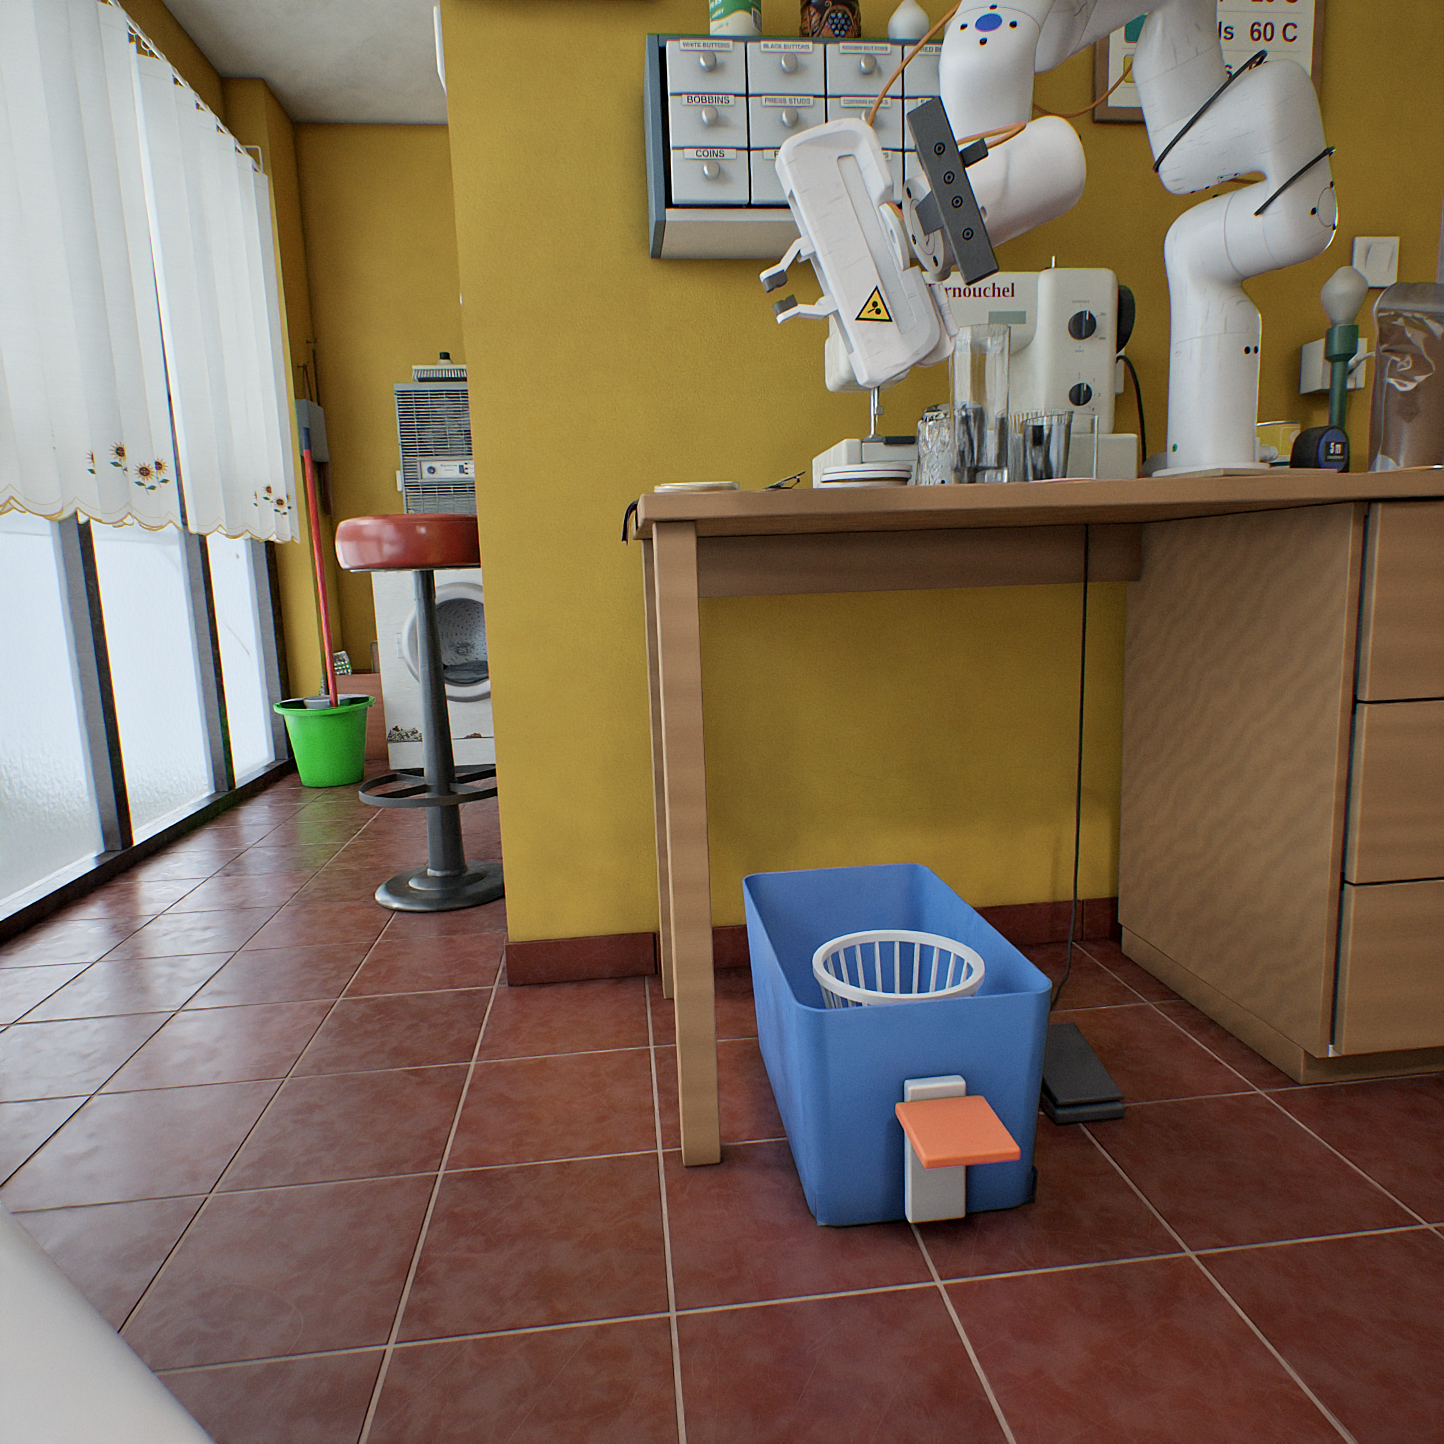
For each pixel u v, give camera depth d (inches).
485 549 59.28
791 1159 43.51
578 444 58.95
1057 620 63.99
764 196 51.29
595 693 61.35
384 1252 38.42
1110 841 66.82
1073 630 64.22
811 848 64.50
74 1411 8.71
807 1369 32.05
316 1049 55.55
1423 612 43.01
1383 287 62.84
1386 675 43.28
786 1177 42.24
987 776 65.10
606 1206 40.72
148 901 83.49
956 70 29.65
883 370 31.17
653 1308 34.96
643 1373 32.13
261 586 136.99
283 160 138.27
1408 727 43.79
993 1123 35.04
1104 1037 53.58
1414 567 42.64
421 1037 56.55
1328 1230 37.70
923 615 62.94
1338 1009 46.09
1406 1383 30.65
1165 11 38.30
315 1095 50.52
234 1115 48.89
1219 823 53.47
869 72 50.35
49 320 78.34
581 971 63.65
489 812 111.16
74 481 80.43
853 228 30.14
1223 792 52.97
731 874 64.16
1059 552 59.37
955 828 65.41
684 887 41.24
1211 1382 30.96
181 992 64.19
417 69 130.39
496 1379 32.10
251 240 123.55
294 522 135.18
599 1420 30.39
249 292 119.99
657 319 58.36
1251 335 42.62
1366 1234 37.48
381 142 145.54
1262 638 49.10
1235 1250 36.79
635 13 55.70
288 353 136.60
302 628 142.42
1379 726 43.62
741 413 59.74
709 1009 42.20
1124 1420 29.71
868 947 54.55
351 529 74.15
